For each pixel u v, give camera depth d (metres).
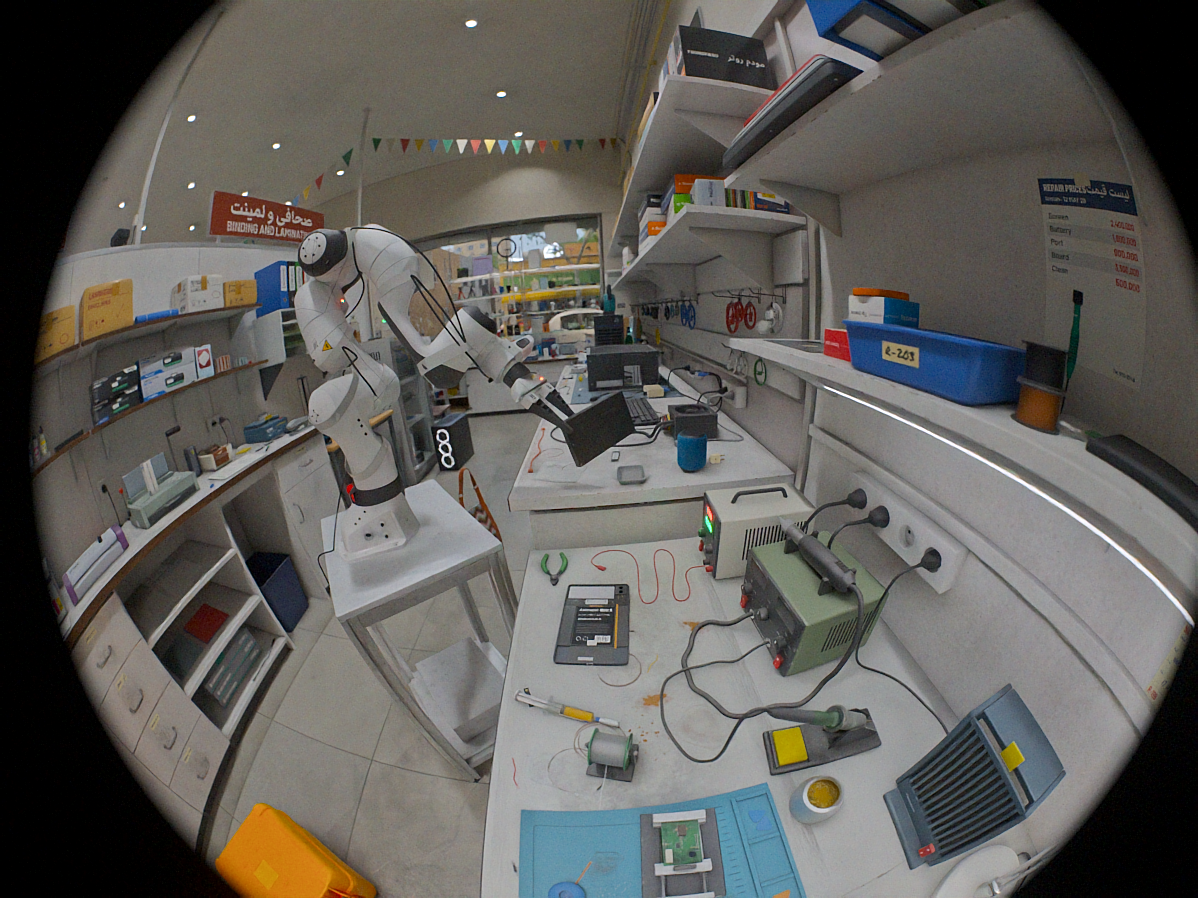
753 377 1.121
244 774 0.378
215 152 1.142
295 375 1.943
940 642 0.374
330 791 0.549
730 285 1.216
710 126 0.742
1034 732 0.103
